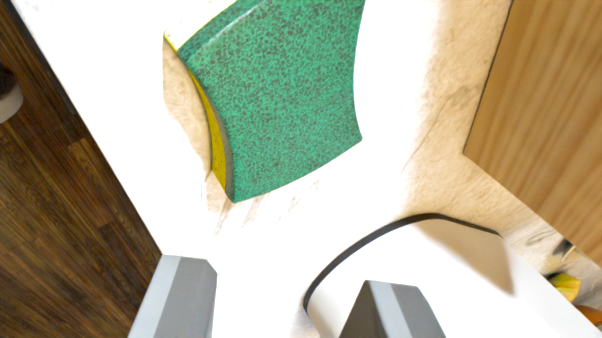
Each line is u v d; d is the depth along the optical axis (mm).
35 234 1442
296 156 169
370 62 170
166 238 234
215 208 224
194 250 250
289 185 224
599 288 713
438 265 259
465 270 253
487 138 214
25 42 920
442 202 284
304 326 406
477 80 194
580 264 532
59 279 1687
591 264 551
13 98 874
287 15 118
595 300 804
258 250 269
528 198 205
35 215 1371
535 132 182
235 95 138
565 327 245
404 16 156
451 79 190
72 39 133
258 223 245
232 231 245
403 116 203
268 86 138
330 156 175
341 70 139
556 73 157
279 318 371
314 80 140
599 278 643
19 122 1082
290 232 262
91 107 156
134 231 1571
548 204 194
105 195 1383
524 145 192
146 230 1584
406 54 171
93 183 1327
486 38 174
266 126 152
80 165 1255
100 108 158
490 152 217
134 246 1644
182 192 207
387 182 246
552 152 178
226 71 129
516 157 200
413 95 192
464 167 255
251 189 179
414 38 165
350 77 143
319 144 167
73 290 1775
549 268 501
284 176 178
